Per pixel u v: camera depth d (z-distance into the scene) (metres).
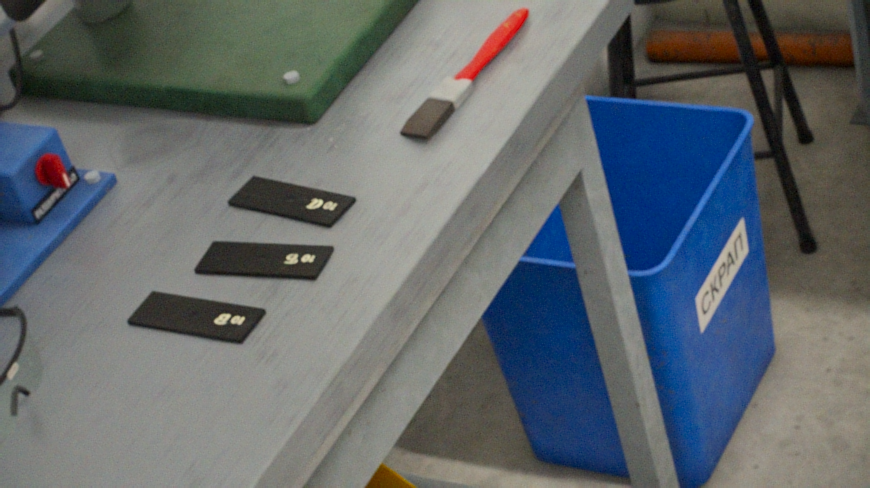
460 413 2.822
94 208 1.804
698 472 2.565
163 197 1.790
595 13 1.857
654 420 2.211
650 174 2.688
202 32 1.948
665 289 2.358
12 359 1.566
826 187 3.027
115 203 1.802
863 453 2.562
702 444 2.544
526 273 2.431
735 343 2.597
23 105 1.994
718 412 2.578
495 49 1.832
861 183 3.013
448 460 2.749
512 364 2.573
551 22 1.864
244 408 1.519
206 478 1.465
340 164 1.760
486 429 2.781
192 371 1.573
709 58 3.358
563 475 2.668
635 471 2.255
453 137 1.749
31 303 1.707
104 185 1.812
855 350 2.721
